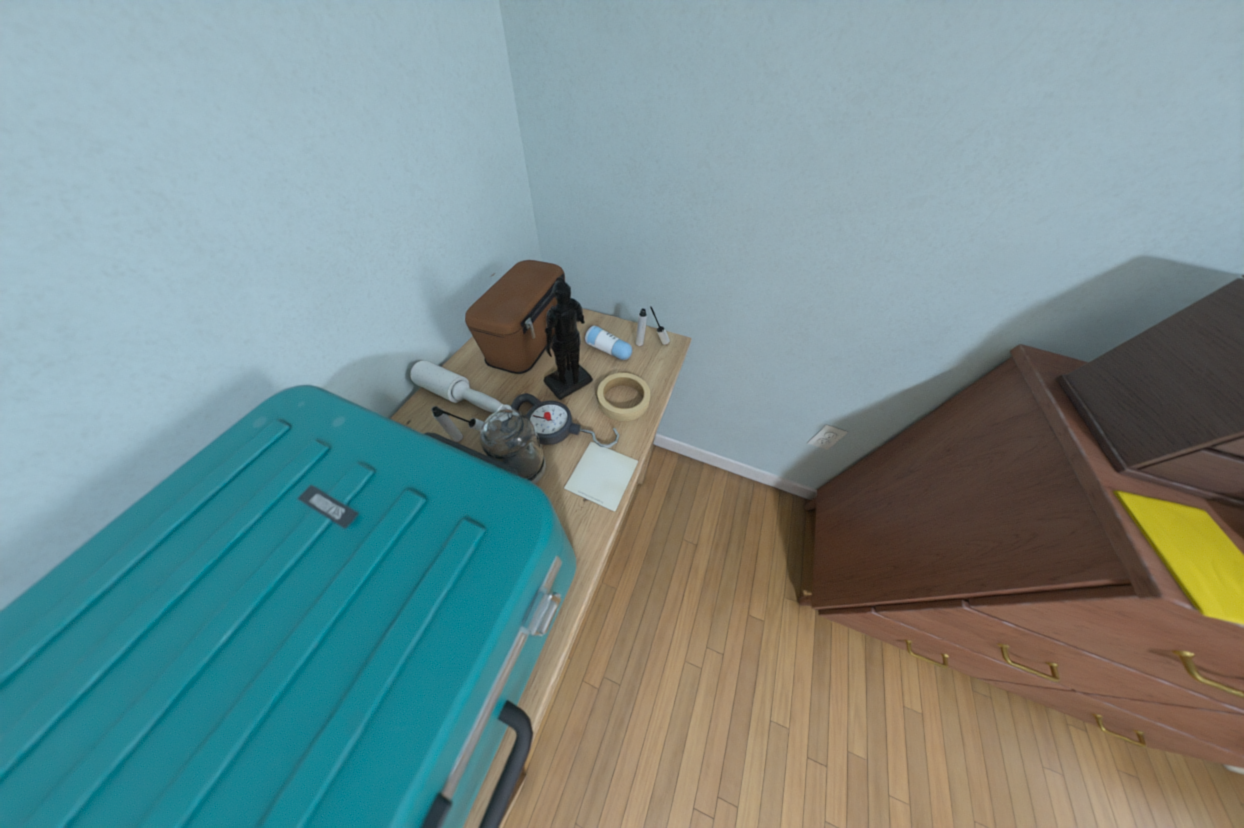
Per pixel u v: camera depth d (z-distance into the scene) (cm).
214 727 15.6
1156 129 33.0
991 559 49.1
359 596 19.8
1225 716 45.3
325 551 21.4
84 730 15.2
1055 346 53.7
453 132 49.3
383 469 25.4
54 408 23.4
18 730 14.7
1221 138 31.5
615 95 52.2
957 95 37.7
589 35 47.2
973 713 84.9
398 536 22.1
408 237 48.9
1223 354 32.5
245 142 28.8
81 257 22.5
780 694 88.5
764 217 58.1
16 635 17.5
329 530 22.3
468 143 52.6
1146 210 37.8
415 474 25.2
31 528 23.9
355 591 19.8
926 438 72.1
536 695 33.6
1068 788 75.0
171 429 30.6
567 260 83.7
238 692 16.6
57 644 17.4
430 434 39.6
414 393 61.0
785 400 91.5
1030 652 55.2
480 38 47.2
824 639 96.7
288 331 38.0
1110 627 39.4
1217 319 33.6
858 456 96.8
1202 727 51.6
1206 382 33.2
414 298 53.9
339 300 42.5
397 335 53.2
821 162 48.6
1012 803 73.8
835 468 105.6
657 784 77.3
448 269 58.6
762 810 74.3
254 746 15.3
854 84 40.7
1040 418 48.6
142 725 15.2
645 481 129.4
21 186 19.3
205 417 32.9
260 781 14.5
